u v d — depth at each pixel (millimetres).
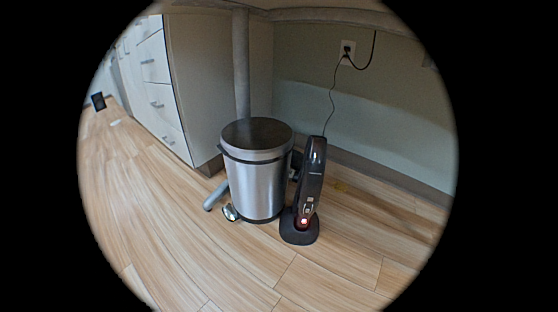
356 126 753
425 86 458
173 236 525
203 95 589
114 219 532
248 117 559
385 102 608
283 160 447
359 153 809
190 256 471
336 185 767
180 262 448
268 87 915
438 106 452
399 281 366
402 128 606
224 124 746
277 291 398
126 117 1570
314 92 805
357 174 834
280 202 572
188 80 509
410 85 501
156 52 437
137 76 690
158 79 517
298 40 702
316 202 441
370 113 677
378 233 538
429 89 452
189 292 371
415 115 541
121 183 717
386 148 699
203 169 817
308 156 419
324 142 408
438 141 507
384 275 398
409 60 454
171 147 783
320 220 610
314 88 793
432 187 596
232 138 436
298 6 365
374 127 695
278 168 450
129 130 1265
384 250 475
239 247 517
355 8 293
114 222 520
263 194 491
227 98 698
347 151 847
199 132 643
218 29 504
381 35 474
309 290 396
